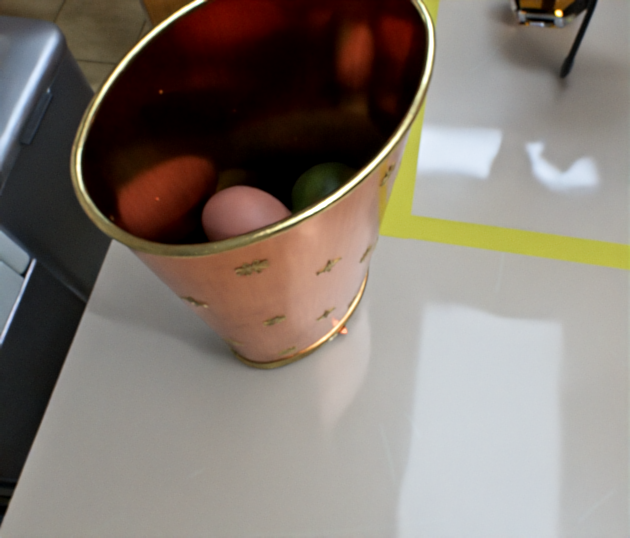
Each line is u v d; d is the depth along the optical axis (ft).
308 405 1.816
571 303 1.919
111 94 1.045
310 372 1.861
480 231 2.049
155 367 1.893
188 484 1.732
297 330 1.526
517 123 2.245
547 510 1.655
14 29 2.997
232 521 1.683
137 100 1.120
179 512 1.700
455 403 1.797
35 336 2.658
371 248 1.471
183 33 1.133
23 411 2.648
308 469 1.734
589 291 1.934
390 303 1.949
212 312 1.228
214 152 1.429
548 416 1.766
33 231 3.032
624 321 1.883
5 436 2.538
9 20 3.044
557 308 1.914
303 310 1.378
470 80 2.349
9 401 2.531
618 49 2.382
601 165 2.144
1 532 1.700
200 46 1.184
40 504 1.728
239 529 1.673
